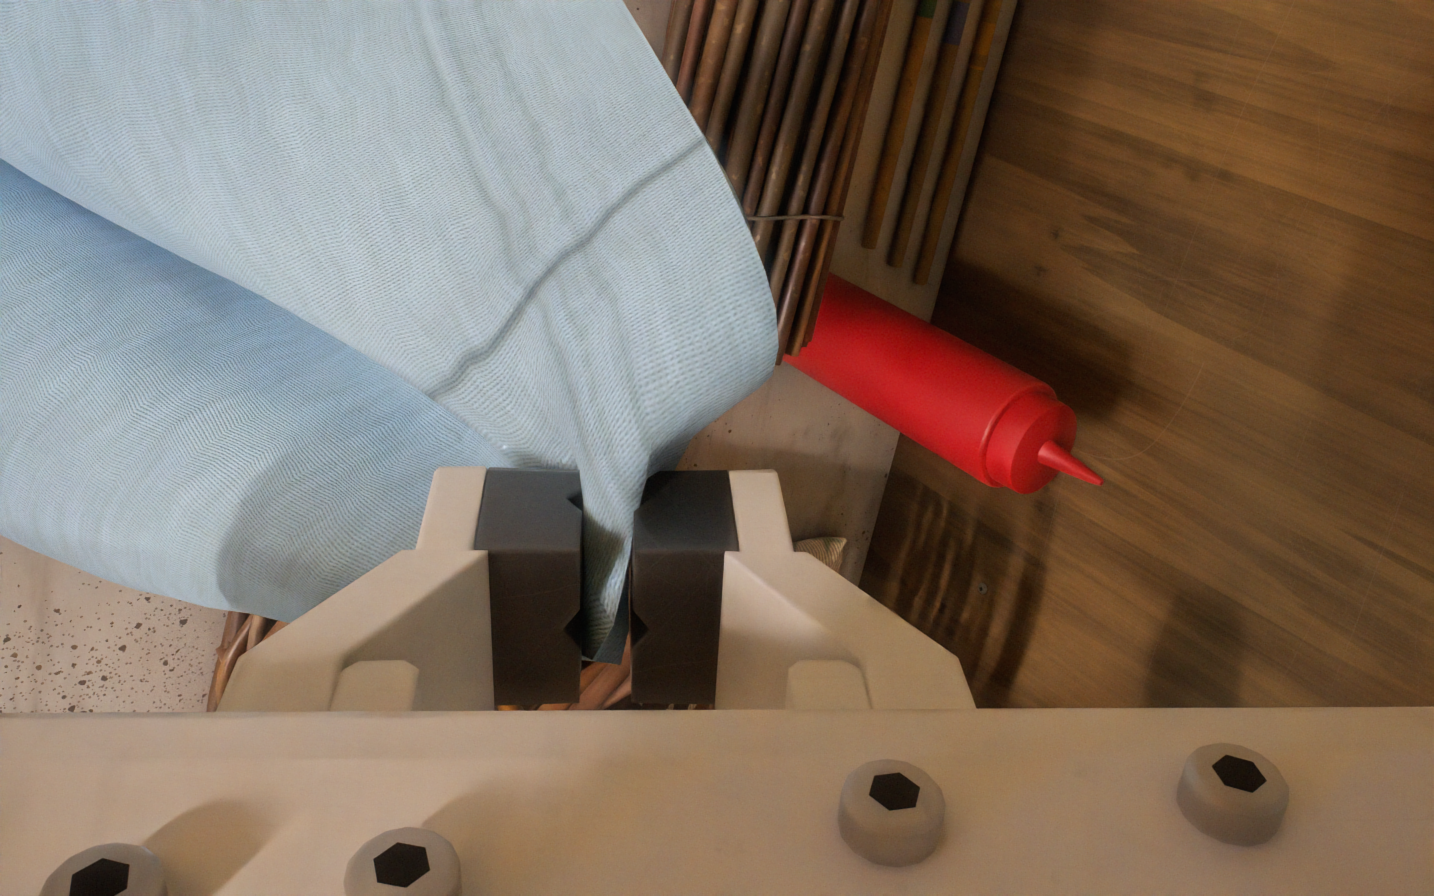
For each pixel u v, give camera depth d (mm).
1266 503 648
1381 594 611
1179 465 683
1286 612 648
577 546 116
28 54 172
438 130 151
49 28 172
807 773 79
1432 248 574
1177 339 674
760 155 532
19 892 68
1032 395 597
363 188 152
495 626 119
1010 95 733
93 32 170
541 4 158
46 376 184
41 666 526
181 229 162
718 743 81
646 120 136
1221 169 644
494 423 139
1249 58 626
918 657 102
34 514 183
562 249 133
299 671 97
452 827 74
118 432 175
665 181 129
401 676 97
